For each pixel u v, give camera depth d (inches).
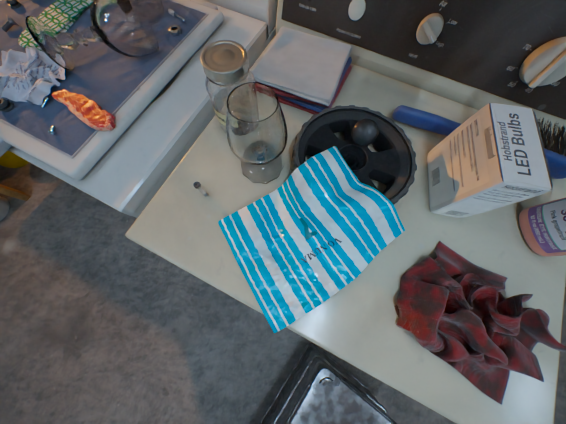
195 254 12.65
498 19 12.72
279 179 14.25
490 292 11.42
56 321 43.56
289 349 42.54
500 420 10.37
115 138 14.61
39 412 38.93
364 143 12.12
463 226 13.40
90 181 14.04
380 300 11.99
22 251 47.82
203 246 12.81
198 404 39.59
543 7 11.76
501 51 13.59
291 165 13.52
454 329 11.33
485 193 10.26
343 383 29.41
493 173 9.69
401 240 13.07
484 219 13.56
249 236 12.60
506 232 13.31
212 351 42.26
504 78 14.42
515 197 10.12
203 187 14.00
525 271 12.59
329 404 28.63
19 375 40.63
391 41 15.52
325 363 34.42
